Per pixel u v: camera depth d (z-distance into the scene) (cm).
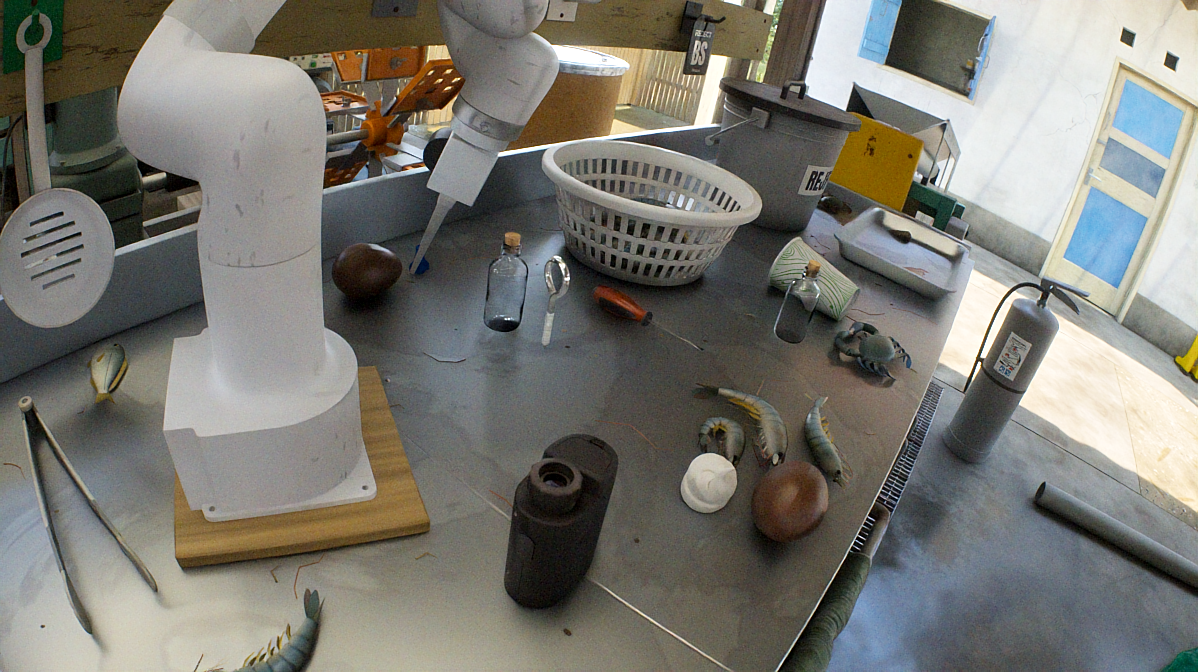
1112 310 414.3
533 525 33.3
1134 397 287.7
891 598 145.8
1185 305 359.7
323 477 38.5
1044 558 164.2
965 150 448.6
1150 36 311.3
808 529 43.7
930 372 75.3
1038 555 165.2
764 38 133.5
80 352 45.3
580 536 35.4
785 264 81.8
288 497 37.2
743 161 103.1
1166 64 316.4
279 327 33.3
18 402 34.1
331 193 66.1
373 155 137.4
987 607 144.9
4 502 29.0
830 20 476.2
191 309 55.7
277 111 27.1
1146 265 375.6
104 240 40.7
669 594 40.6
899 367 74.7
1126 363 331.5
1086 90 365.6
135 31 37.4
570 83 206.4
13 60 28.1
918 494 184.7
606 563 42.0
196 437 32.2
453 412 52.3
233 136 26.4
